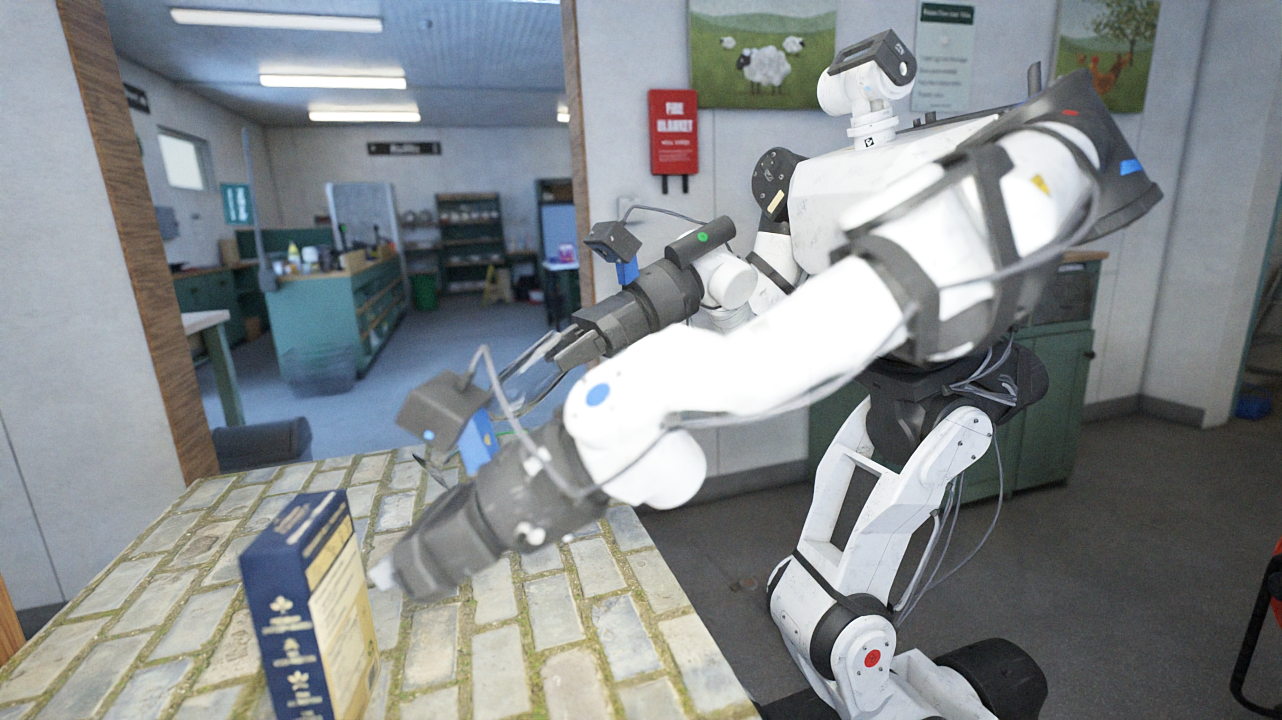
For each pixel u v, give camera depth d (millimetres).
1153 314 3043
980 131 553
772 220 917
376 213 7824
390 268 6850
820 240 771
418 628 632
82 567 1763
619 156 1988
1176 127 2787
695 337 393
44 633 653
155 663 599
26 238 1547
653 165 1995
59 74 1494
